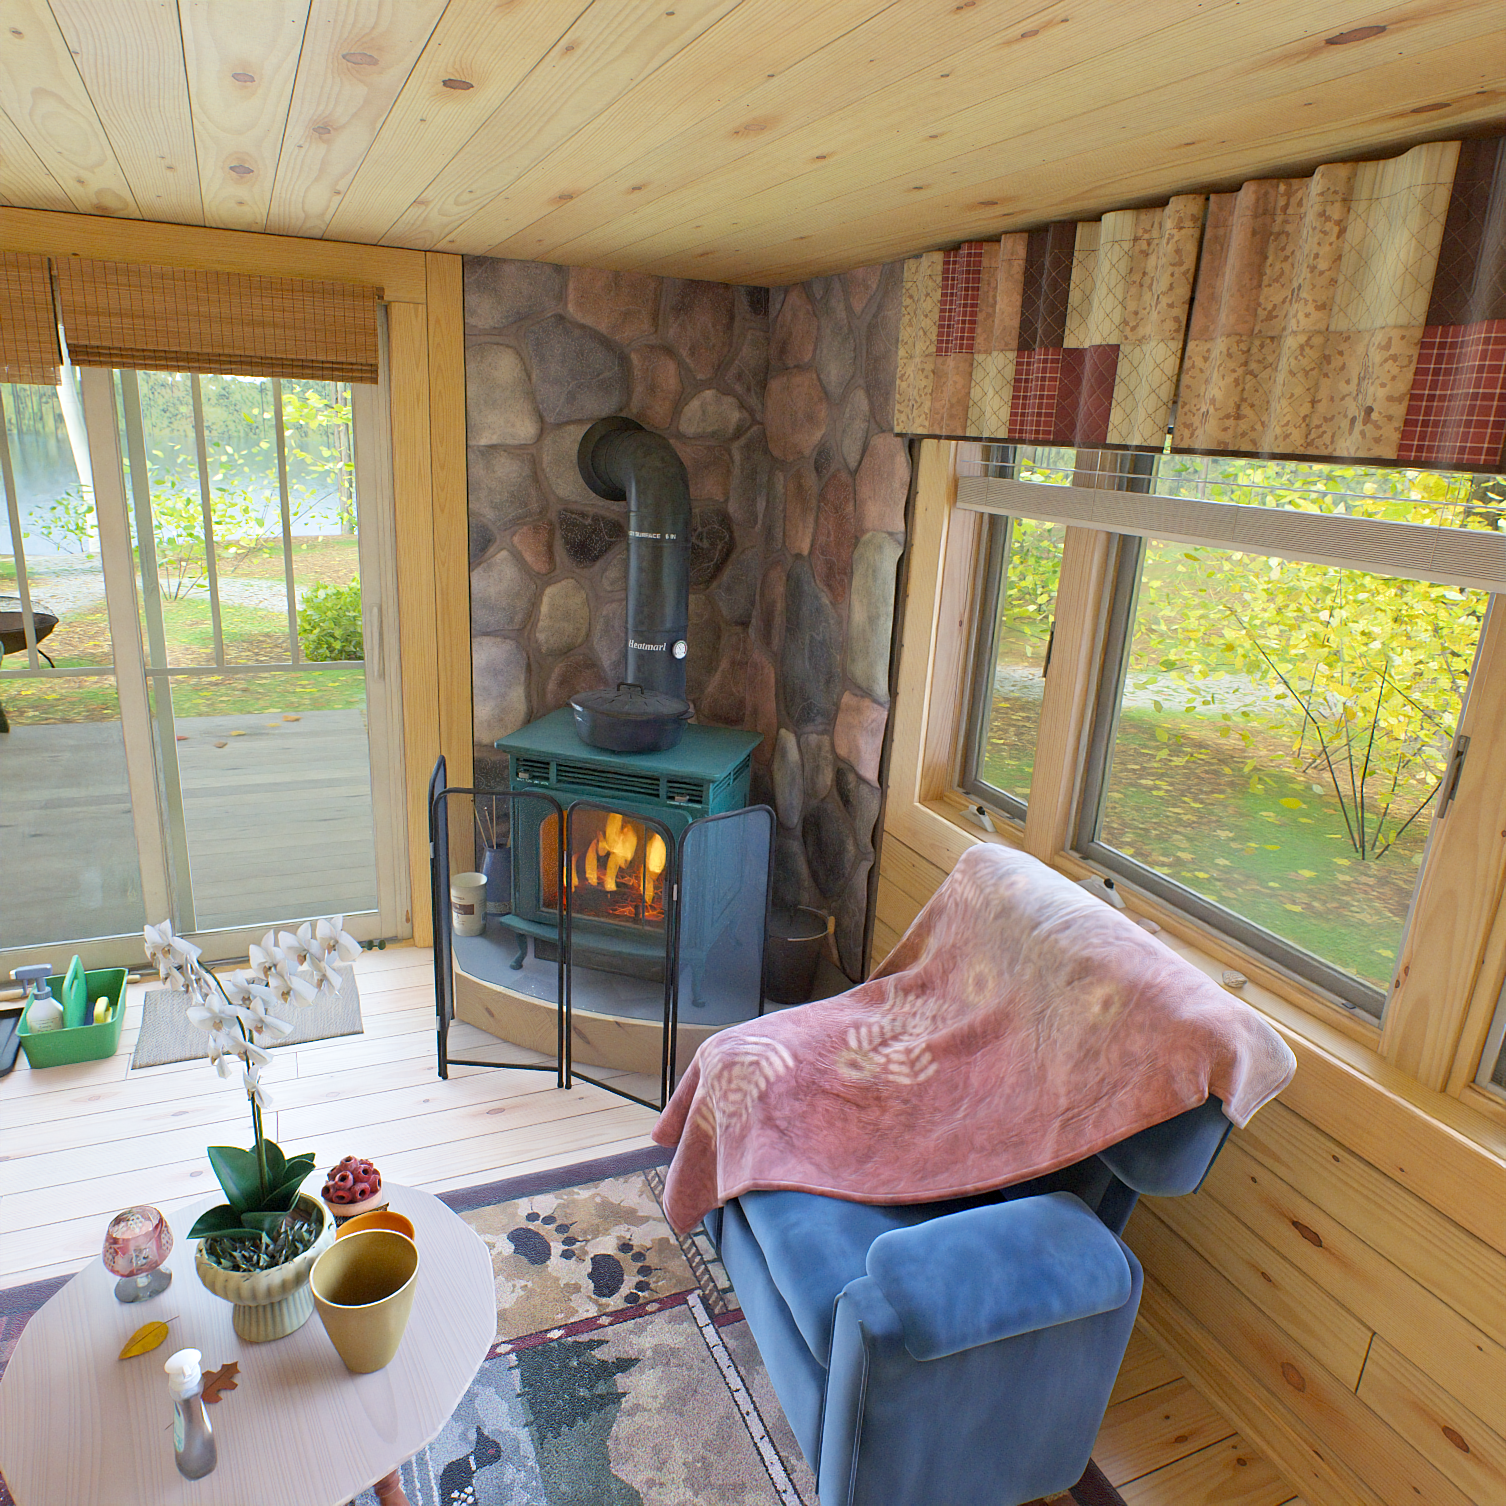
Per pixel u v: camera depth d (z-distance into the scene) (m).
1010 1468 1.710
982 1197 1.975
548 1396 1.966
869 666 3.016
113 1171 2.485
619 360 3.298
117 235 2.710
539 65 1.374
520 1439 1.879
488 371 3.159
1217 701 2.065
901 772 2.922
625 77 1.405
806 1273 1.789
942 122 1.525
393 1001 3.277
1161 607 2.179
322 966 1.302
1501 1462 1.548
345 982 3.364
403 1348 1.566
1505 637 1.528
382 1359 1.513
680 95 1.469
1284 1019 1.864
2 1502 1.711
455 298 3.073
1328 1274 1.802
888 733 2.978
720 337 3.407
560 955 2.785
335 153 1.911
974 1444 1.661
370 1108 2.769
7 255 2.587
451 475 3.210
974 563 2.729
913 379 2.606
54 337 2.678
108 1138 2.595
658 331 3.338
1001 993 1.990
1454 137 1.441
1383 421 1.487
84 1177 2.460
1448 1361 1.614
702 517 3.552
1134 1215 2.228
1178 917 2.183
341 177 2.110
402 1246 1.572
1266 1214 1.914
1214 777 2.085
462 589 3.321
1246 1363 1.978
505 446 3.250
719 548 3.614
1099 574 2.312
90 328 2.697
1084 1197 1.844
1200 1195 2.056
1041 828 2.517
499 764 3.518
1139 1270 1.694
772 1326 1.917
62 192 2.406
